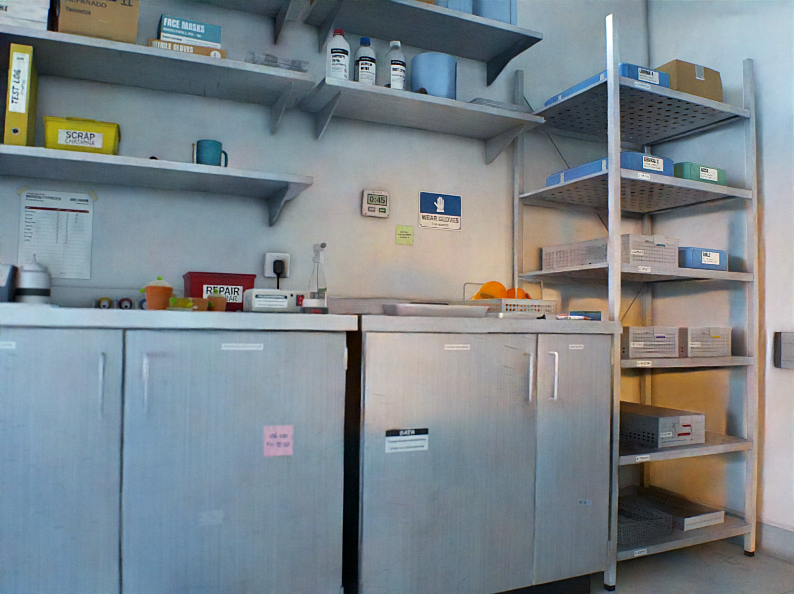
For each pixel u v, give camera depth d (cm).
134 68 192.6
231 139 221.4
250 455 154.3
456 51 255.7
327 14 225.9
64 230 198.3
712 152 271.8
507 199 268.8
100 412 137.1
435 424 175.6
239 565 152.3
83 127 179.0
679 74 238.3
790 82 238.4
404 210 248.5
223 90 211.7
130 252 206.6
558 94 260.1
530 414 189.0
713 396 267.8
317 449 161.4
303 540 159.1
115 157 177.8
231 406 152.8
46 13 175.4
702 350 234.7
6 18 171.4
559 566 192.1
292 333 159.6
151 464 144.8
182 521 147.2
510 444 185.7
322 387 162.4
